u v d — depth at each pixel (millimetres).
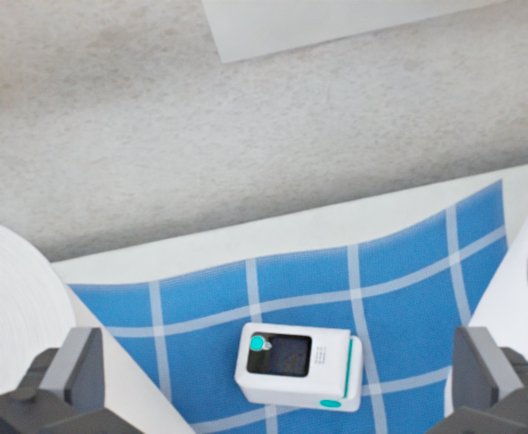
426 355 484
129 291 530
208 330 511
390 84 481
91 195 532
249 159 523
